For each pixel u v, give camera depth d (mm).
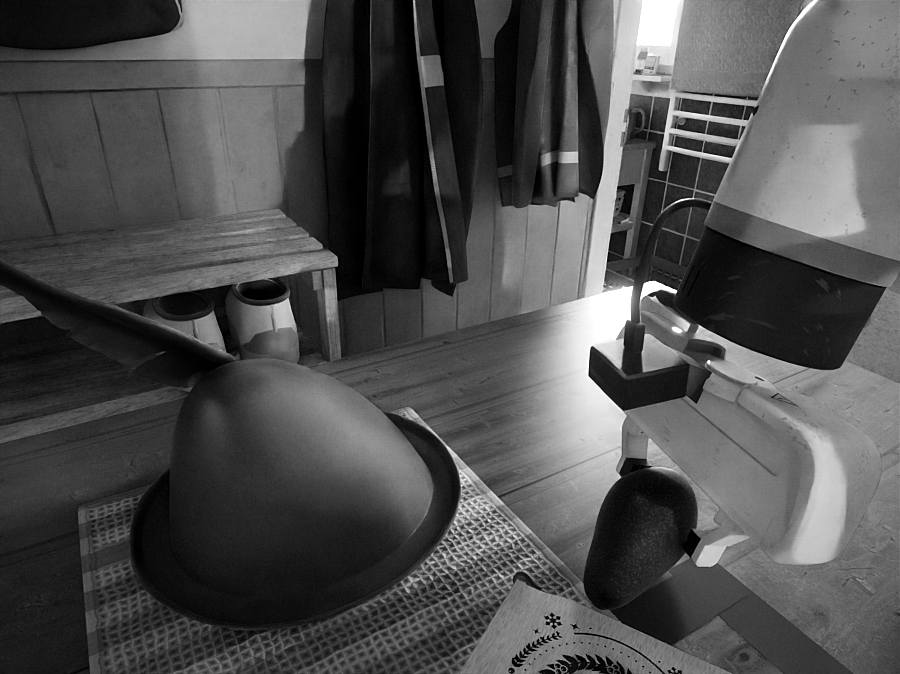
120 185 993
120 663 354
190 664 354
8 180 916
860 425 589
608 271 2669
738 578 420
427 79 1025
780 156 310
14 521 458
